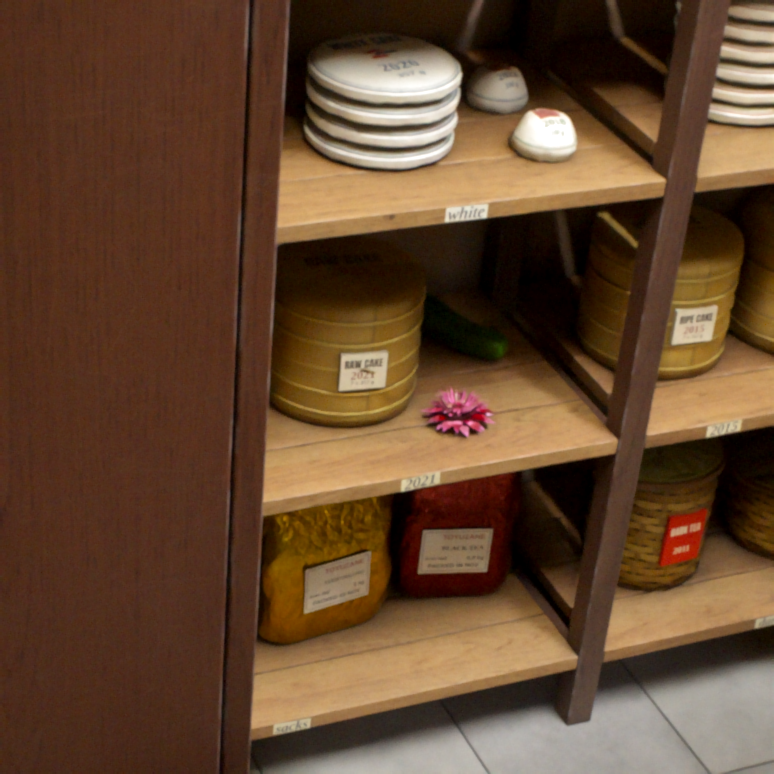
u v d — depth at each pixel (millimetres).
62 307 1085
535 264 2742
